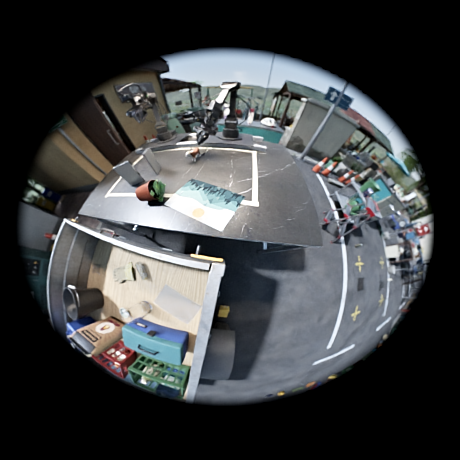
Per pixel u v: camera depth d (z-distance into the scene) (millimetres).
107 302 433
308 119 1275
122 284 518
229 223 371
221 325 655
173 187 441
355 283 896
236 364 525
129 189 448
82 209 403
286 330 738
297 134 1809
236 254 1140
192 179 461
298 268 1065
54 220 840
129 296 488
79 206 1446
